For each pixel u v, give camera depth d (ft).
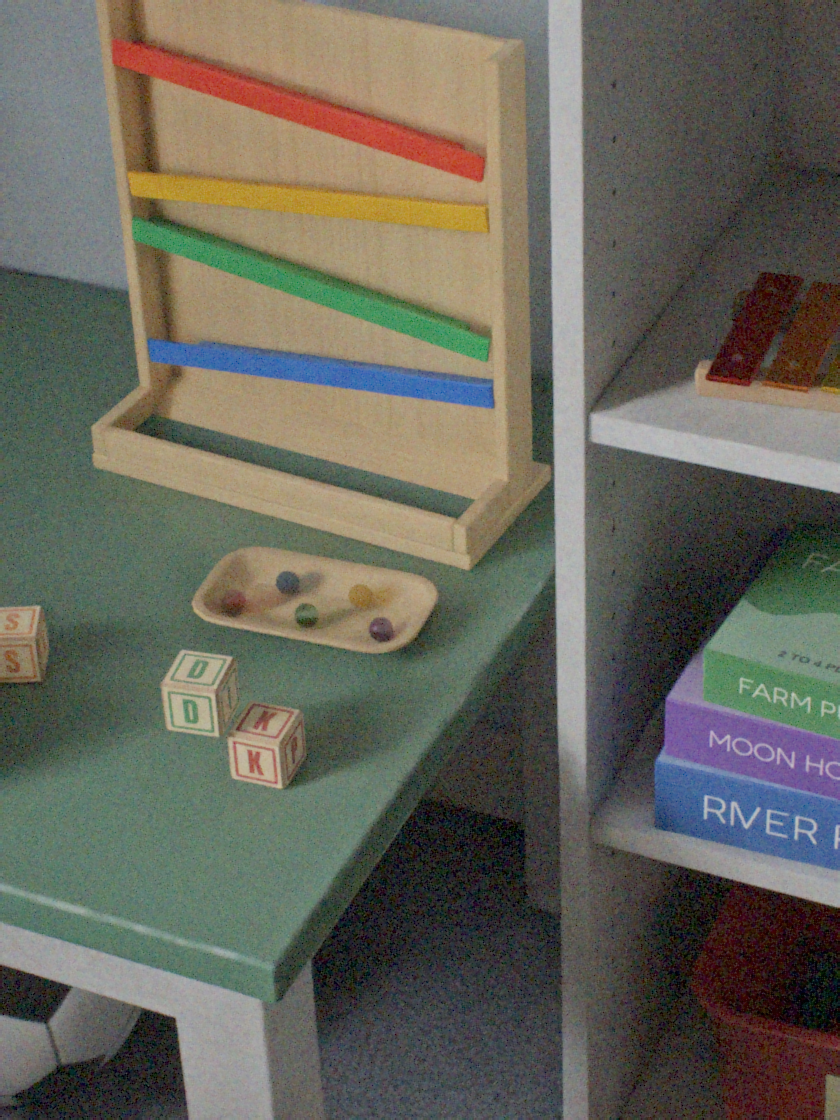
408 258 5.686
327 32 5.474
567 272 4.781
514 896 6.978
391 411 5.939
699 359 5.092
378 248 5.711
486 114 5.288
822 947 6.574
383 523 5.731
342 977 6.758
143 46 5.706
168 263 6.028
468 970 6.760
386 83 5.471
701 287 5.317
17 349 6.529
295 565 5.662
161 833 5.031
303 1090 5.202
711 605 6.053
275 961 4.738
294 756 5.132
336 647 5.486
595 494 5.098
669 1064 6.382
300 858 4.957
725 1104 6.031
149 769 5.188
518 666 6.964
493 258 5.467
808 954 6.567
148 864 4.961
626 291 5.013
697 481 5.732
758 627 5.265
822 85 5.601
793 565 5.432
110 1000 6.153
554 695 6.495
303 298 5.766
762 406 4.945
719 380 4.887
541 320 6.333
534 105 6.019
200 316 6.067
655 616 5.652
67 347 6.527
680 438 4.892
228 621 5.486
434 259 5.653
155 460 5.968
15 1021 6.028
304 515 5.833
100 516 5.915
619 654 5.467
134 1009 6.276
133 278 5.985
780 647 5.209
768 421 4.902
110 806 5.101
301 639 5.435
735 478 6.014
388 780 5.131
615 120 4.753
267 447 6.037
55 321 6.634
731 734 5.280
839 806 5.256
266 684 5.393
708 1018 6.501
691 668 5.381
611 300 4.943
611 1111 6.175
